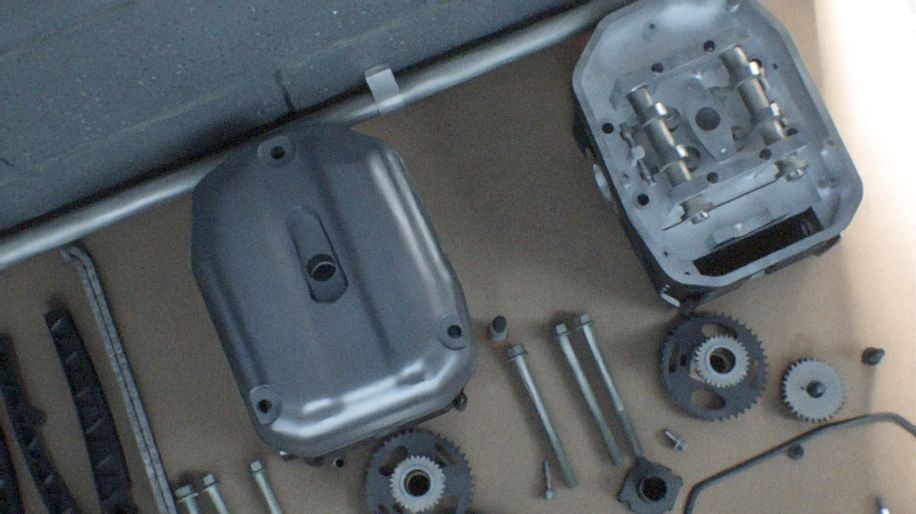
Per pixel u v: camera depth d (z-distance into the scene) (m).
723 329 1.139
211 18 0.879
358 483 1.113
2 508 1.100
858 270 1.150
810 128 1.096
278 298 0.978
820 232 1.047
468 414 1.125
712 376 1.084
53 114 0.920
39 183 1.031
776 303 1.144
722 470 1.114
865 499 1.108
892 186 1.166
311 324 0.979
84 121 0.953
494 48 1.110
